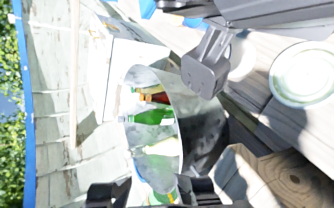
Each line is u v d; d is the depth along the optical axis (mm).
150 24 709
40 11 2030
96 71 955
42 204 1334
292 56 274
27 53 2100
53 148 1672
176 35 558
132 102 846
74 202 1383
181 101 500
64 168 1551
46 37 2248
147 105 876
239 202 130
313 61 255
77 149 1713
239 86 369
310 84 259
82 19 2107
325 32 131
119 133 1697
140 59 851
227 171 251
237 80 373
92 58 1052
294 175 279
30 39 2160
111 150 1687
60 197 1401
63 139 1735
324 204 246
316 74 253
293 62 276
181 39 536
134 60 840
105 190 141
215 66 166
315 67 253
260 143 509
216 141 541
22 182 12439
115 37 749
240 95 368
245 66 328
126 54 805
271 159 296
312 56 255
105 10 1518
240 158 236
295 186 258
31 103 1831
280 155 314
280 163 294
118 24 980
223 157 256
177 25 509
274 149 474
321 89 248
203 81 182
